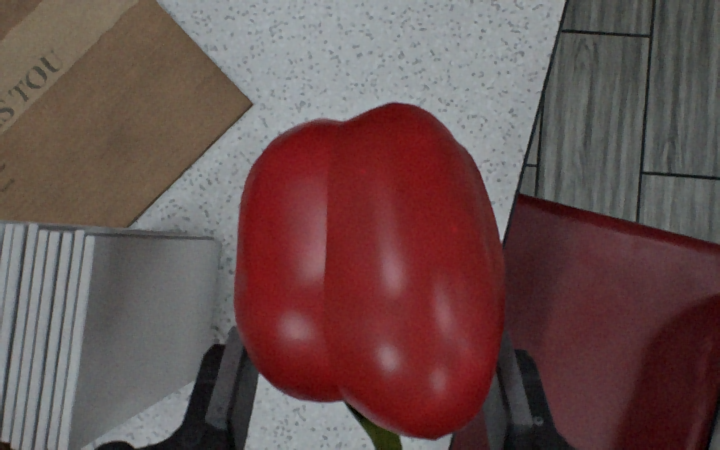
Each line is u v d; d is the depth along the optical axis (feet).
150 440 1.361
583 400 2.159
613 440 2.147
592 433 2.153
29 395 0.822
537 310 2.180
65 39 1.391
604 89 3.726
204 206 1.368
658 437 2.136
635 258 2.160
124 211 1.368
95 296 0.841
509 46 1.328
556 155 3.736
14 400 0.827
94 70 1.383
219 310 1.358
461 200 0.485
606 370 2.156
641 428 2.141
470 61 1.333
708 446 2.257
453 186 0.485
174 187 1.374
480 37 1.333
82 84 1.384
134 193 1.368
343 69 1.354
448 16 1.340
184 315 1.185
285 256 0.479
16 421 0.823
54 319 0.825
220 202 1.365
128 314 0.947
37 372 0.822
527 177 3.744
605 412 2.152
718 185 3.659
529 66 1.323
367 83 1.349
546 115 3.747
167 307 1.097
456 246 0.461
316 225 0.482
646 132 3.699
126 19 1.382
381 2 1.352
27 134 1.389
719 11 3.690
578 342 2.166
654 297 2.151
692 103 3.685
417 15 1.345
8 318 0.826
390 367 0.442
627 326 2.155
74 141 1.382
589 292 2.168
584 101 3.733
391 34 1.348
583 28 3.746
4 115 1.395
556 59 3.753
